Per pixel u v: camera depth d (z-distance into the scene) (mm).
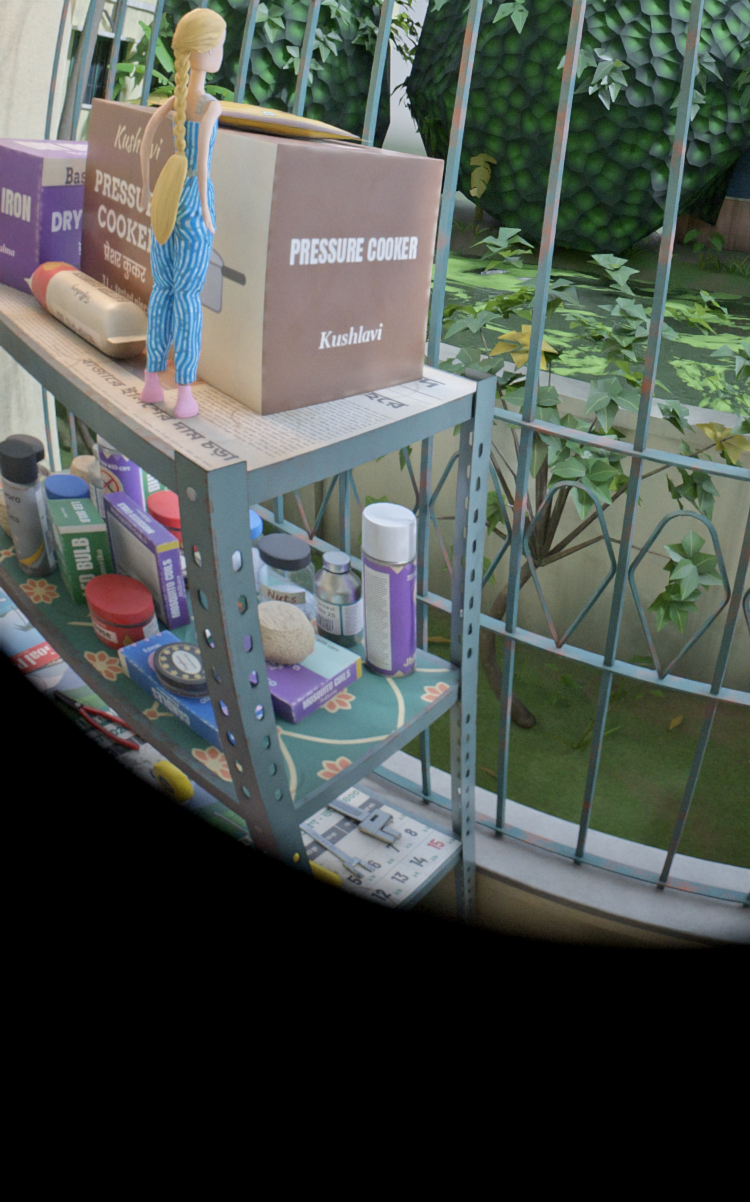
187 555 360
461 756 613
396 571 626
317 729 483
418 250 660
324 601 642
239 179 521
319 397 544
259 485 403
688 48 773
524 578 1817
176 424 423
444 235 833
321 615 642
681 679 687
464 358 1657
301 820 360
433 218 678
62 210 609
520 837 686
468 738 634
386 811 636
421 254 664
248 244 508
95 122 631
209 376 515
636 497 727
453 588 679
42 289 521
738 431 1612
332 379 559
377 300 611
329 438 482
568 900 573
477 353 1668
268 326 497
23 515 525
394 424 548
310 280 540
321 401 546
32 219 567
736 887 620
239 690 342
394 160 625
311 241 540
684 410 1818
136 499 666
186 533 361
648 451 735
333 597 643
